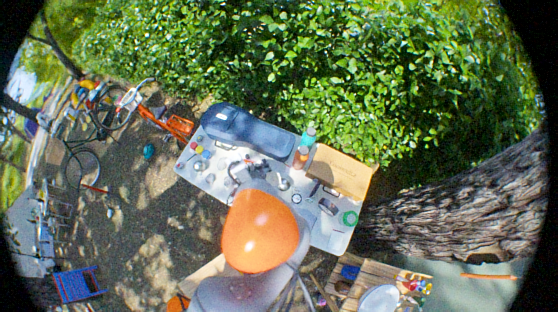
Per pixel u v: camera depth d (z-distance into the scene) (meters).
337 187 0.793
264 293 0.227
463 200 0.305
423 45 0.397
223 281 0.239
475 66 0.234
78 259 1.155
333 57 0.883
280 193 0.872
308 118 1.129
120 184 1.649
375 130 0.896
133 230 1.444
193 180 0.907
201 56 0.989
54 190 1.592
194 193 1.605
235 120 0.900
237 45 0.954
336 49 0.609
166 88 1.790
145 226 1.472
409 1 0.295
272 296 0.227
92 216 1.470
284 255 0.217
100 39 1.087
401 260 1.025
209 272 0.824
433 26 0.292
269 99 1.363
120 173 1.705
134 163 1.749
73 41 1.819
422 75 0.510
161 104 2.072
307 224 0.289
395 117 0.923
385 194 1.534
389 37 0.492
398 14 0.416
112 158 1.794
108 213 1.469
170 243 1.416
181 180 1.653
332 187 0.831
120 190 1.620
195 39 0.867
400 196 0.775
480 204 0.220
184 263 1.348
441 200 0.424
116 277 1.192
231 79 1.233
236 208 0.251
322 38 0.674
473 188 0.270
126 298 1.097
